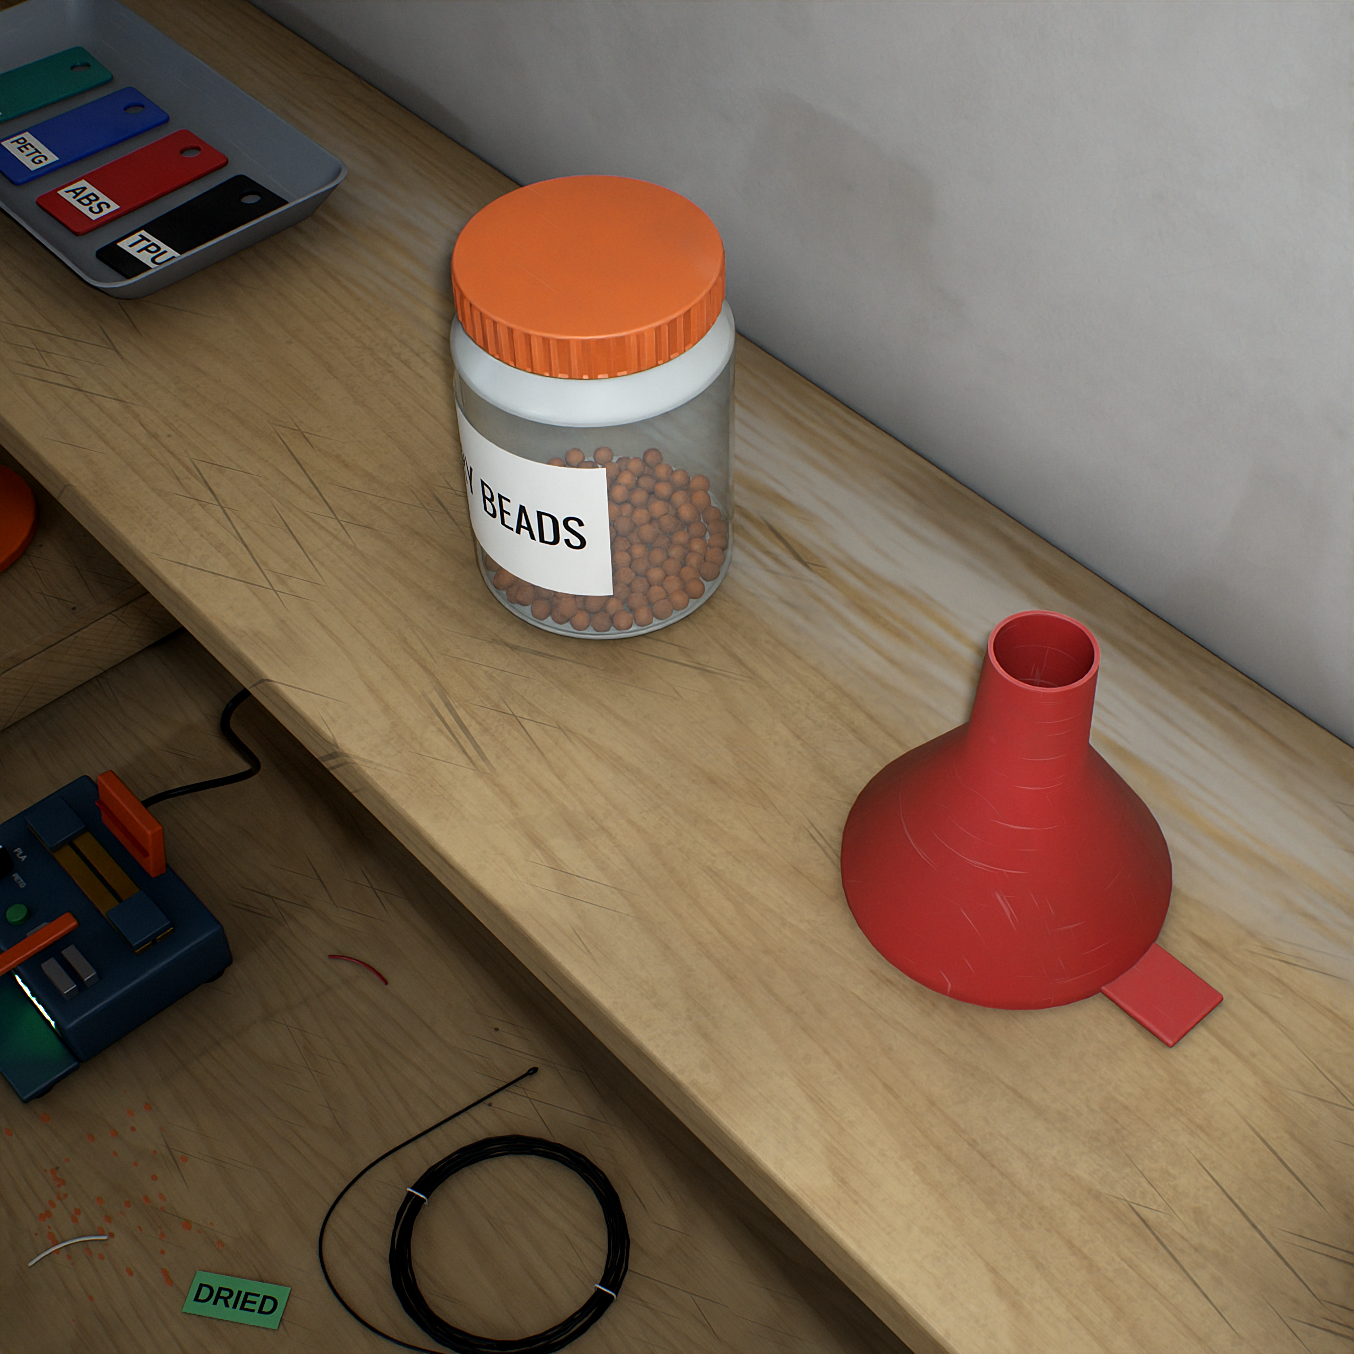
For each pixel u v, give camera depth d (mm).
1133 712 579
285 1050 1083
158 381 688
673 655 598
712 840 550
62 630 1201
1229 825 551
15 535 1238
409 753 573
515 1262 998
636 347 521
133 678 1270
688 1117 506
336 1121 1053
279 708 599
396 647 601
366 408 677
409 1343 970
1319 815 553
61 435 670
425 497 646
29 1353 969
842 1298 982
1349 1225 470
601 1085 1065
